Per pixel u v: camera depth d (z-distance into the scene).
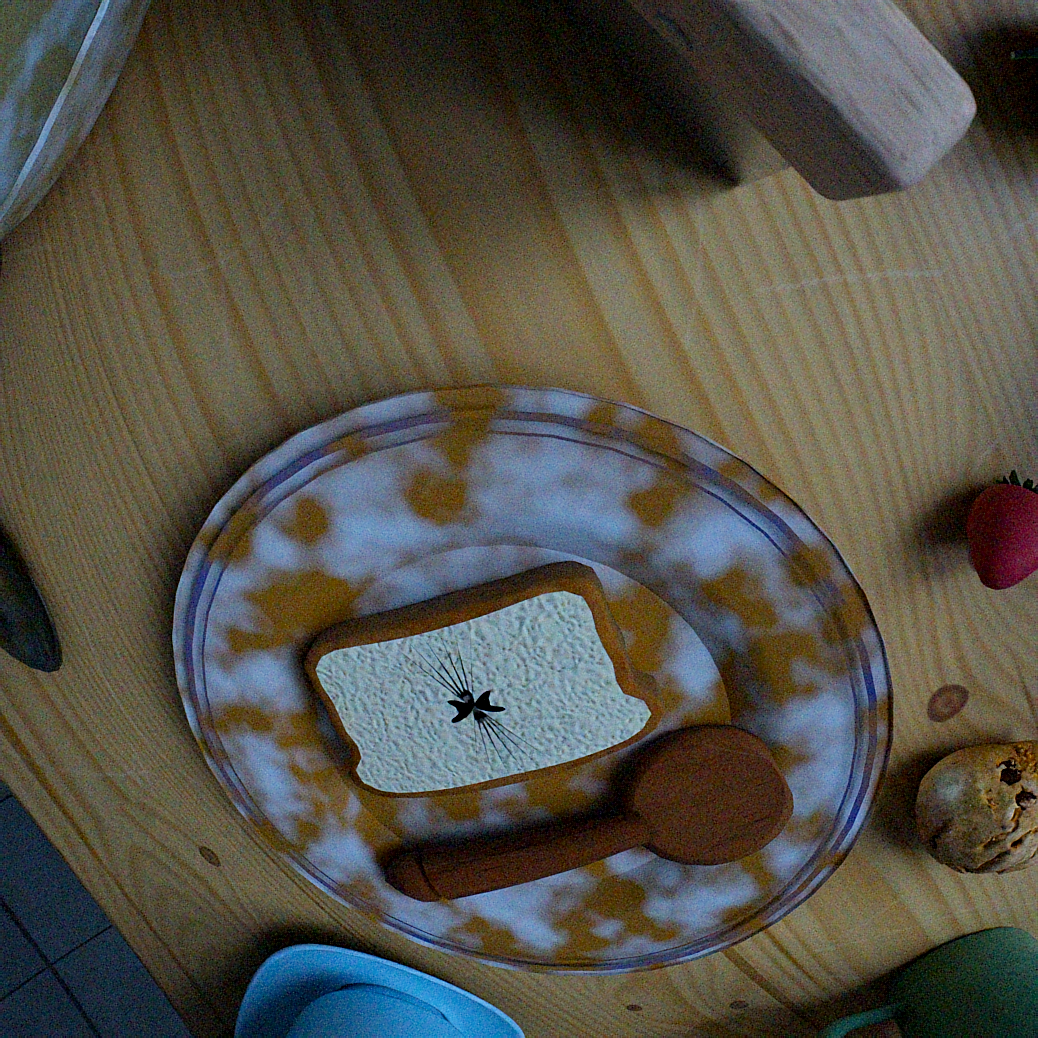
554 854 0.180
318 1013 0.161
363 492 0.174
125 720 0.176
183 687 0.165
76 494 0.173
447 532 0.182
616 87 0.192
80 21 0.158
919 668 0.214
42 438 0.170
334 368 0.185
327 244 0.183
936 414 0.210
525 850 0.180
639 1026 0.211
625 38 0.164
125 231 0.173
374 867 0.179
